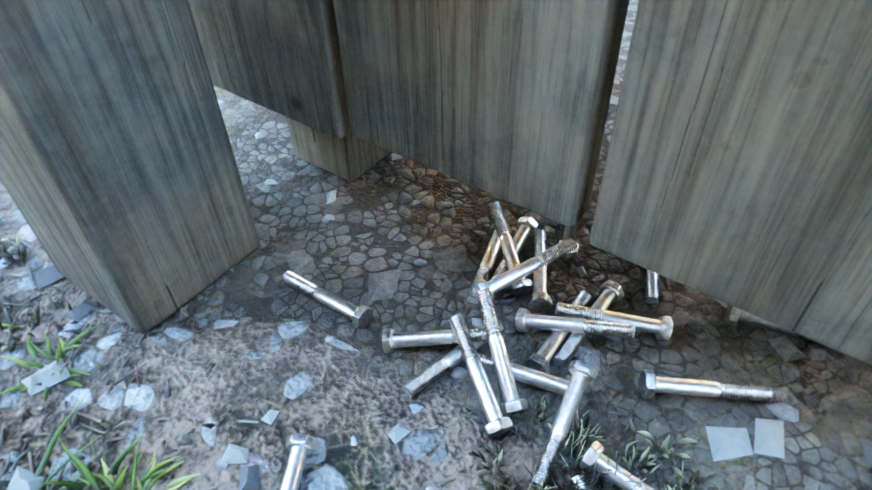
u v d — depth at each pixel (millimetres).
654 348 337
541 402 307
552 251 356
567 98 248
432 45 273
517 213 419
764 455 292
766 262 237
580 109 247
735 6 192
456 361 326
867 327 228
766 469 287
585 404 314
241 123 506
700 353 334
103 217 298
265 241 404
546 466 281
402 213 421
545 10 231
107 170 290
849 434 298
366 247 398
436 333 330
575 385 299
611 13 219
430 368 323
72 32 253
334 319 356
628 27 616
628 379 323
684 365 329
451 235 405
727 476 285
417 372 330
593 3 219
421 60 282
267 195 438
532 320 339
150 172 309
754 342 338
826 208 211
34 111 253
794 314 243
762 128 209
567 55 237
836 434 299
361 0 283
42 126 258
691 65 211
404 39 281
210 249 363
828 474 285
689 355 333
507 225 384
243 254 388
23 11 236
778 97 200
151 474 289
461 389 322
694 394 308
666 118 227
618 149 247
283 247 400
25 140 265
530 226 395
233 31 355
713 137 221
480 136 288
